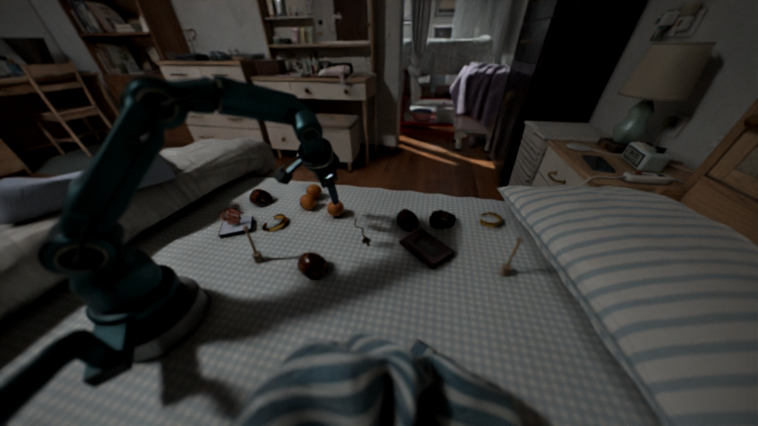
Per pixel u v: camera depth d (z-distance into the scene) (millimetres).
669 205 552
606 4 1228
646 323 343
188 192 726
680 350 312
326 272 546
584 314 461
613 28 1273
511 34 1959
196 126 2352
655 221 492
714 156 669
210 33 2244
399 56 2033
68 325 455
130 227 593
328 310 475
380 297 495
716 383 284
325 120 1956
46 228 482
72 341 265
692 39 962
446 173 2133
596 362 391
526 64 1591
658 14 1130
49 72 2163
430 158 2413
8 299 427
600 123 1432
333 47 2082
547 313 464
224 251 614
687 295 351
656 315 346
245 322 454
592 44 1326
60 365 234
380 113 2338
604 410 342
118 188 304
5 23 2315
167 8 2137
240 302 491
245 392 364
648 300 363
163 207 663
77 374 386
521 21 1897
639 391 359
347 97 1893
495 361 395
